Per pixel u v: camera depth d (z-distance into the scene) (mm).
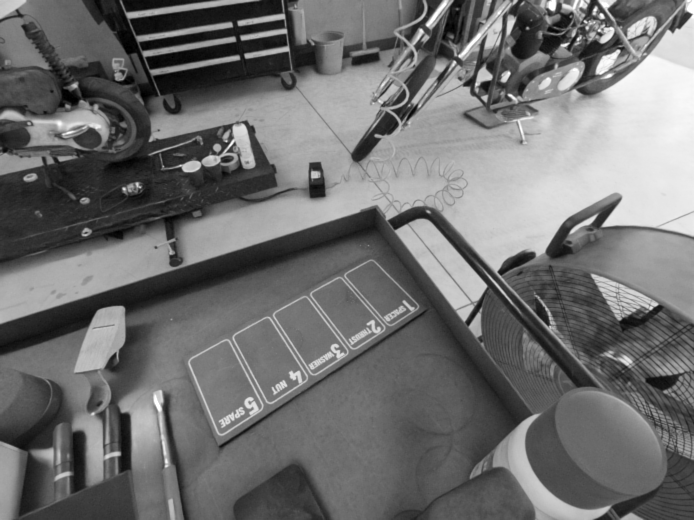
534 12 1918
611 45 2318
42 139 1594
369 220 598
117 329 446
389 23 3301
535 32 1951
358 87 2923
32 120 1537
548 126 2433
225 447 388
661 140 2280
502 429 392
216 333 481
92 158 1848
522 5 2069
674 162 2120
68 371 451
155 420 408
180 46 2364
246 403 414
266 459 379
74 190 1789
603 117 2492
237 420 402
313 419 404
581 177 2050
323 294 514
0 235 1584
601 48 2302
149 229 1862
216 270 537
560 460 205
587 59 2372
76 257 1743
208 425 403
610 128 2393
